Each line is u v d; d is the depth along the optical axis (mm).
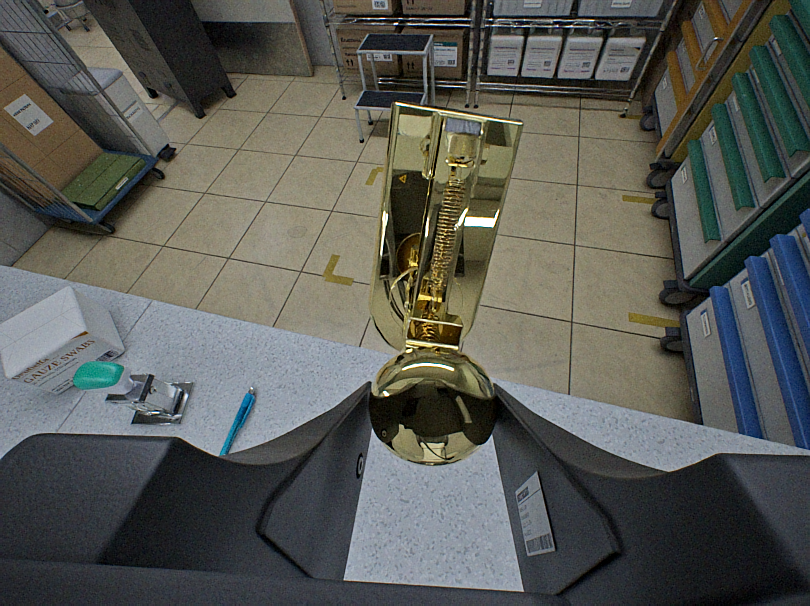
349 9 2071
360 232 1832
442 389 114
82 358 493
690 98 1405
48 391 512
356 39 2190
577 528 65
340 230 1852
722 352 964
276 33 2521
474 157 149
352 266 1719
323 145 2256
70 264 1909
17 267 1935
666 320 1422
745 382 898
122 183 1986
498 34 2033
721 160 1212
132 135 2116
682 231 1374
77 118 2115
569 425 422
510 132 189
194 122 2546
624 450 403
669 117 1667
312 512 79
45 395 509
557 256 1637
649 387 1294
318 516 83
